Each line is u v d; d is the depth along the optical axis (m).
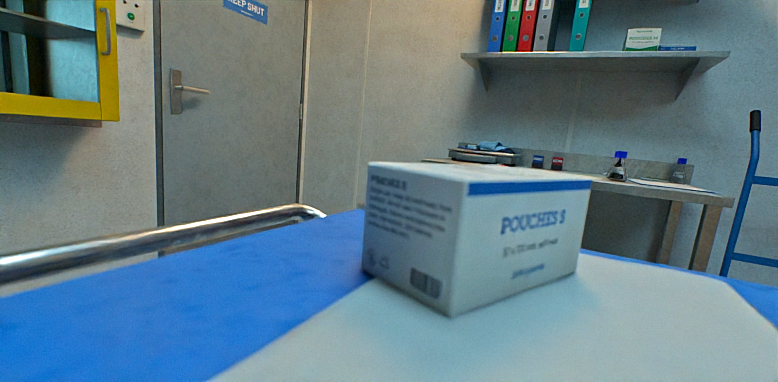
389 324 0.198
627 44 1.478
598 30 1.742
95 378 0.139
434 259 0.217
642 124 1.711
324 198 2.565
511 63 1.762
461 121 2.080
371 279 0.260
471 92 2.036
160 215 1.747
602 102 1.770
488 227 0.217
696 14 1.580
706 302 0.273
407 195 0.232
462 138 2.089
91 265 0.274
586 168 1.819
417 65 2.154
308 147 2.573
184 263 0.256
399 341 0.183
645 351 0.196
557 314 0.230
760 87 1.519
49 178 1.353
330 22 2.376
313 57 2.465
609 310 0.244
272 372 0.151
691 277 0.328
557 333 0.206
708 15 1.563
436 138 2.156
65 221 1.417
